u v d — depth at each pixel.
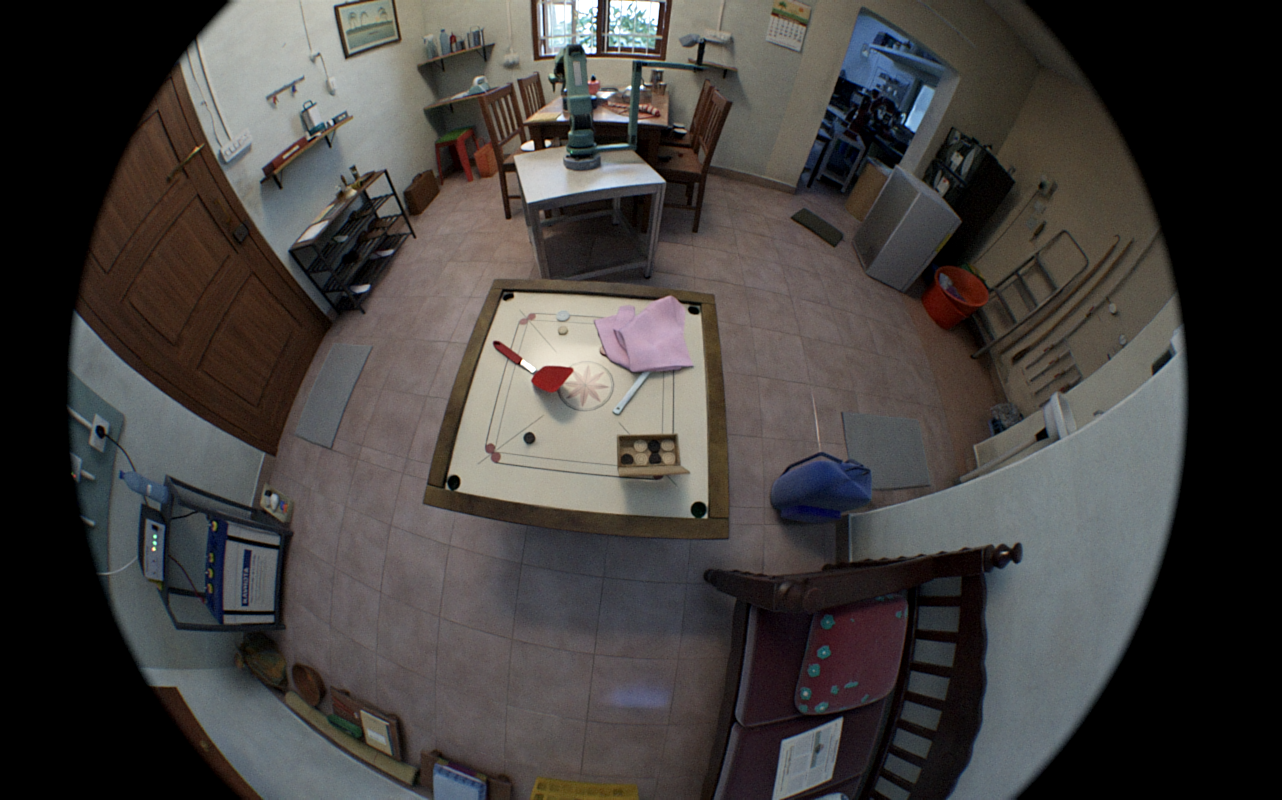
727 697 0.583
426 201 2.011
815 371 1.483
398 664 0.762
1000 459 0.882
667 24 1.222
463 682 0.781
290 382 1.181
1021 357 1.273
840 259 1.985
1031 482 0.306
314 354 1.361
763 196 2.300
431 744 0.593
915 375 1.540
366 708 0.563
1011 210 1.068
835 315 1.687
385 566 0.951
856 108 2.210
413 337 1.449
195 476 0.469
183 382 0.420
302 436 1.134
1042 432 0.609
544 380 0.775
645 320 0.909
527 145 1.625
